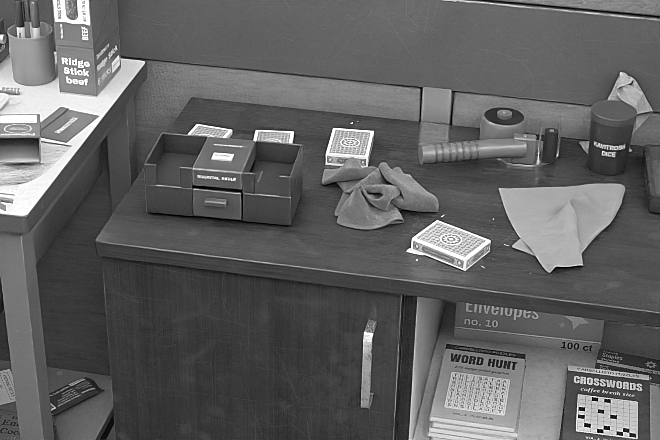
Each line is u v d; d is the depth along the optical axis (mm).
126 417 2174
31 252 2020
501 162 2224
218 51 2357
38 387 2112
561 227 2011
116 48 2320
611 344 2403
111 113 2235
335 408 2082
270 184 2039
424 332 2155
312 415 2098
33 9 2243
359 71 2323
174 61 2383
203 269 2004
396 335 1995
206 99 2399
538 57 2248
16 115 2101
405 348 2027
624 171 2206
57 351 2759
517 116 2254
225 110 2364
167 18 2345
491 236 2027
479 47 2260
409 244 2003
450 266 1954
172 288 2032
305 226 2040
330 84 2349
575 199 2063
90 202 2566
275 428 2125
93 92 2255
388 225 2047
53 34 2403
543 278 1933
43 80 2292
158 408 2152
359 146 2220
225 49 2352
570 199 2055
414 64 2297
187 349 2083
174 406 2143
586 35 2213
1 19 2347
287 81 2362
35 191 1991
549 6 2212
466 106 2320
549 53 2241
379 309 1978
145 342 2092
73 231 2606
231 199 2020
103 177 2533
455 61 2280
